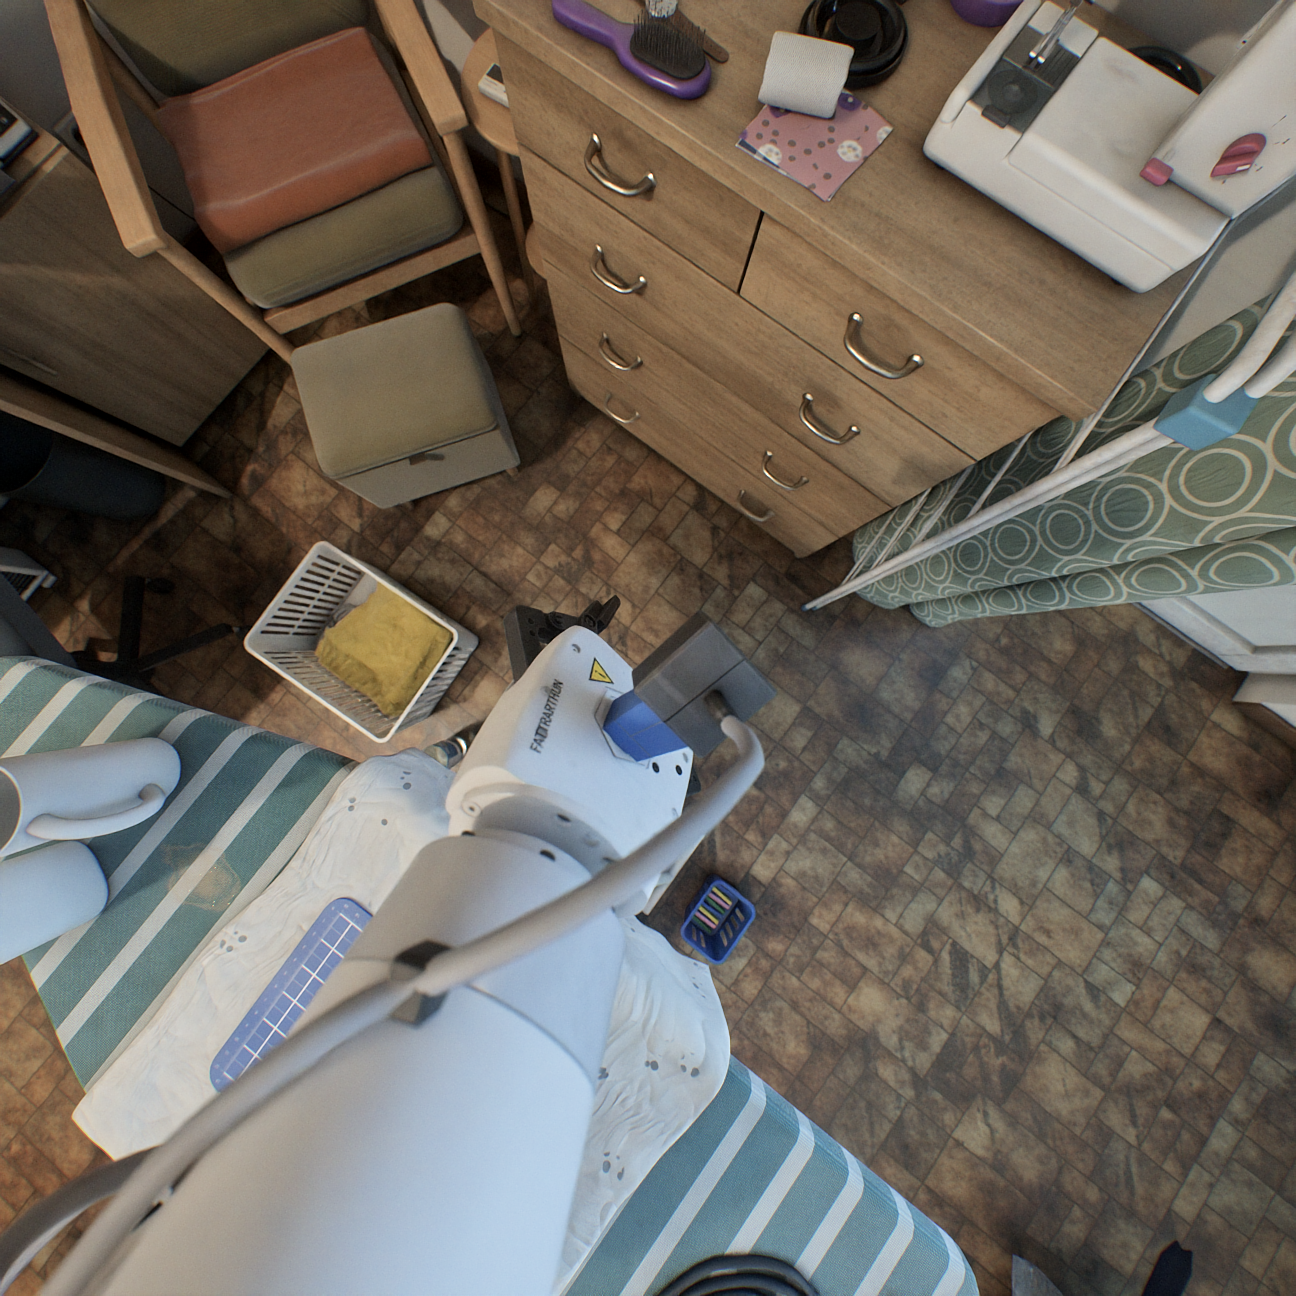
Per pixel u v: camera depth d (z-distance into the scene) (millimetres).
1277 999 1195
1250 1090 1172
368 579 1310
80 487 1136
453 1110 83
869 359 558
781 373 725
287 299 1013
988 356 493
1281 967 1203
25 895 327
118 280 986
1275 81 347
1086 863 1230
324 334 1391
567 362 1180
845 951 1207
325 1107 81
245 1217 70
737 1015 1191
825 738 1265
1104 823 1241
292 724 1269
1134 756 1259
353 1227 70
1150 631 1295
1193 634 1267
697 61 488
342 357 982
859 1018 1190
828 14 513
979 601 987
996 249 488
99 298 980
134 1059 355
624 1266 345
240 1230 69
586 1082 104
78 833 291
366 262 1012
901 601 1113
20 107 1010
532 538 1324
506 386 1373
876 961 1205
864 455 759
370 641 1202
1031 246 488
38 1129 1164
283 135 943
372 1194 73
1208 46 509
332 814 376
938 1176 1152
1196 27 505
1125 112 430
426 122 1105
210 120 952
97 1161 1156
